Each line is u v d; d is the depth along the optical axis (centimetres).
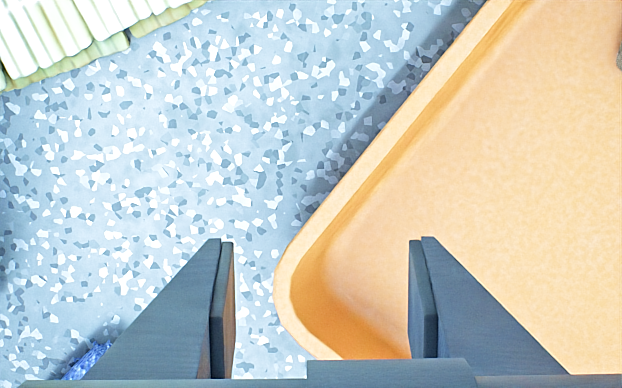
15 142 38.7
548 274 36.9
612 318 36.9
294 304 35.9
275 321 38.7
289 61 36.9
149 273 39.0
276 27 36.7
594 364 37.3
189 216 38.4
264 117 37.4
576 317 37.0
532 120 36.0
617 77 35.3
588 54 35.3
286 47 36.8
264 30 36.8
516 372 17.5
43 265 39.5
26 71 37.1
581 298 36.9
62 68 37.7
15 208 39.2
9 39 37.0
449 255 21.8
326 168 37.4
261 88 37.2
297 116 37.2
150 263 38.9
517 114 36.0
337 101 36.9
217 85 37.4
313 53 36.7
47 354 40.1
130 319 39.4
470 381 8.3
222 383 8.8
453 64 33.7
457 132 36.4
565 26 35.2
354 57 36.6
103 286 39.3
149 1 36.2
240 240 38.3
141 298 39.2
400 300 37.7
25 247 39.4
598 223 36.3
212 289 20.5
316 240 35.4
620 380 8.7
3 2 37.0
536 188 36.4
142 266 39.0
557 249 36.7
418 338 20.8
